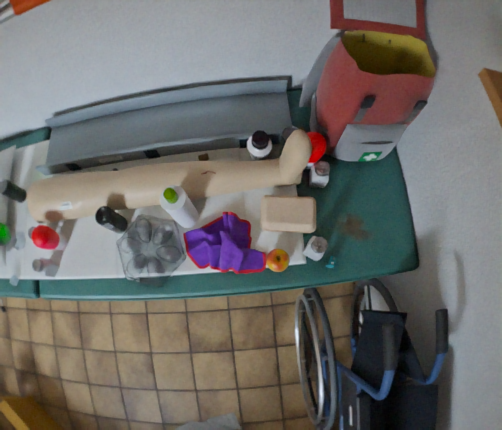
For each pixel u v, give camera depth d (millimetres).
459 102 580
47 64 689
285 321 1442
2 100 758
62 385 1320
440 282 748
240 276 848
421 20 563
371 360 740
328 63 647
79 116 927
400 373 742
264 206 832
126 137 937
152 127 944
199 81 936
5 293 819
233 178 830
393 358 543
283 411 1324
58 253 856
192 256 844
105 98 929
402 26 575
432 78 554
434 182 756
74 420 1264
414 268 854
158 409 1316
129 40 700
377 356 712
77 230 875
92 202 789
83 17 572
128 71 825
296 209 820
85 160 871
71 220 883
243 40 775
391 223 884
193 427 1292
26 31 536
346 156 824
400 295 1011
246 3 640
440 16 544
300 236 874
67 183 776
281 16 692
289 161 739
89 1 528
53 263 823
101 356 1380
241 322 1441
